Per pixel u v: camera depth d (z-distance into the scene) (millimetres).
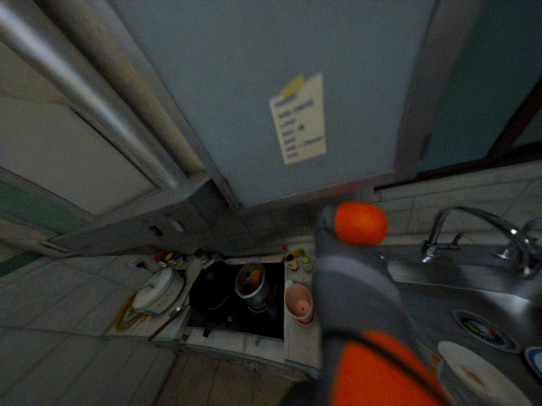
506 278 652
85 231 502
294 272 866
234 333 829
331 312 190
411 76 239
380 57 231
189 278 1205
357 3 211
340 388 139
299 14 220
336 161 328
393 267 750
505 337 614
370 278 221
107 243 539
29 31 429
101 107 491
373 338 159
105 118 501
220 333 880
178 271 1345
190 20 245
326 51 234
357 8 212
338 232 366
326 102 268
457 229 742
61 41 458
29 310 951
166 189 650
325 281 234
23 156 599
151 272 1421
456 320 648
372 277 223
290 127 301
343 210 365
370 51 229
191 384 1317
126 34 268
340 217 363
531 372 568
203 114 319
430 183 651
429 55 223
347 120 279
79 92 471
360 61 235
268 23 229
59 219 720
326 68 244
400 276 773
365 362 143
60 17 559
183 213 363
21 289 942
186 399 1270
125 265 1272
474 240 710
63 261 1044
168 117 664
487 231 725
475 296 695
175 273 1119
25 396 944
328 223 390
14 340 925
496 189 616
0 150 574
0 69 703
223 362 1317
